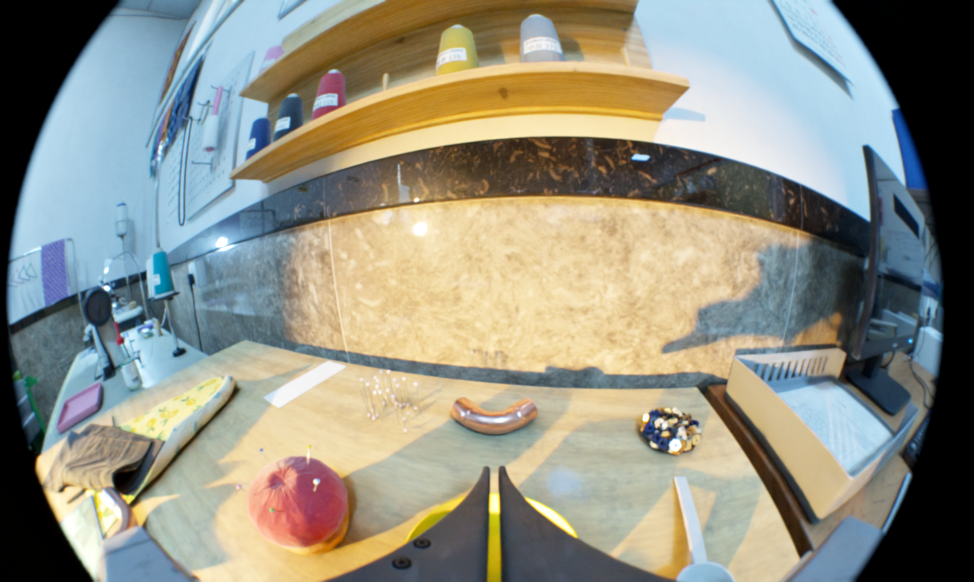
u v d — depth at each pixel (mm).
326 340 471
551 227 320
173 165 600
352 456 202
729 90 191
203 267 573
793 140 164
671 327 309
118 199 655
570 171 286
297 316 480
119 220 658
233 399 257
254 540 95
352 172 356
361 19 225
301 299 463
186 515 80
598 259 315
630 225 293
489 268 355
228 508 110
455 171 321
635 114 252
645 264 299
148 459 101
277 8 300
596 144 268
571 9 215
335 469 184
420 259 376
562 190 295
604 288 322
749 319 266
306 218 400
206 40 367
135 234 924
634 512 131
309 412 259
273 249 455
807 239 193
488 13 247
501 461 202
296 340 500
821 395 156
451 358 406
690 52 192
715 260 267
